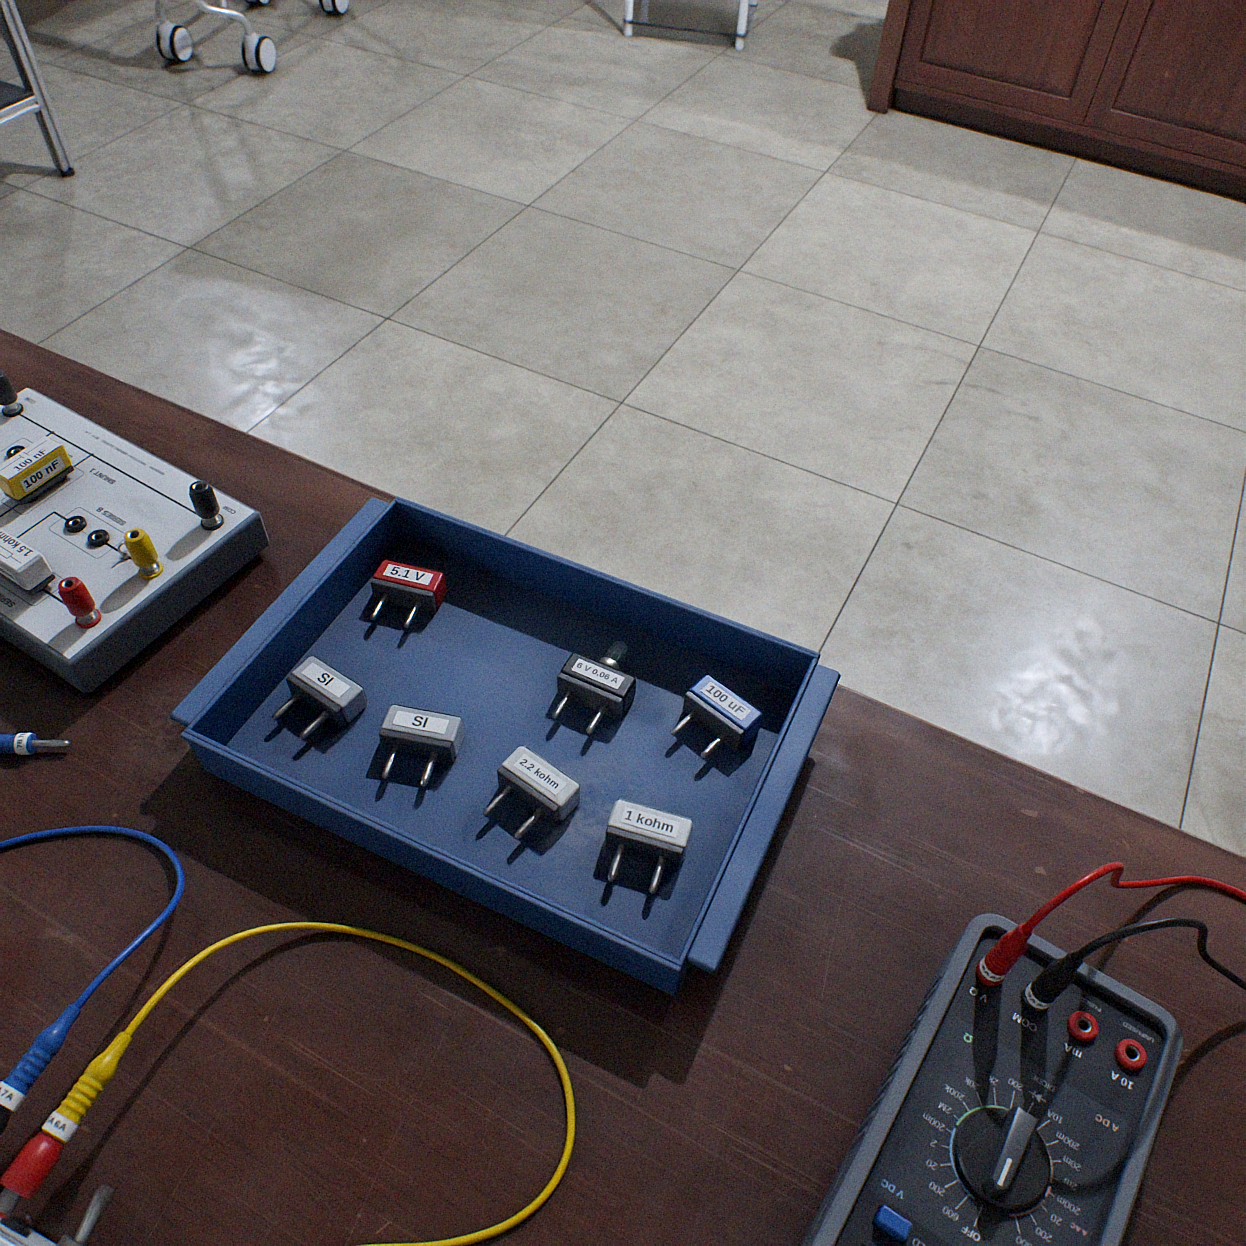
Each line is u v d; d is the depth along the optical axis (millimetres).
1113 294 2440
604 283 2385
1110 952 442
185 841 462
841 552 1838
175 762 488
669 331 2267
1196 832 1488
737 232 2560
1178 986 433
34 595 512
